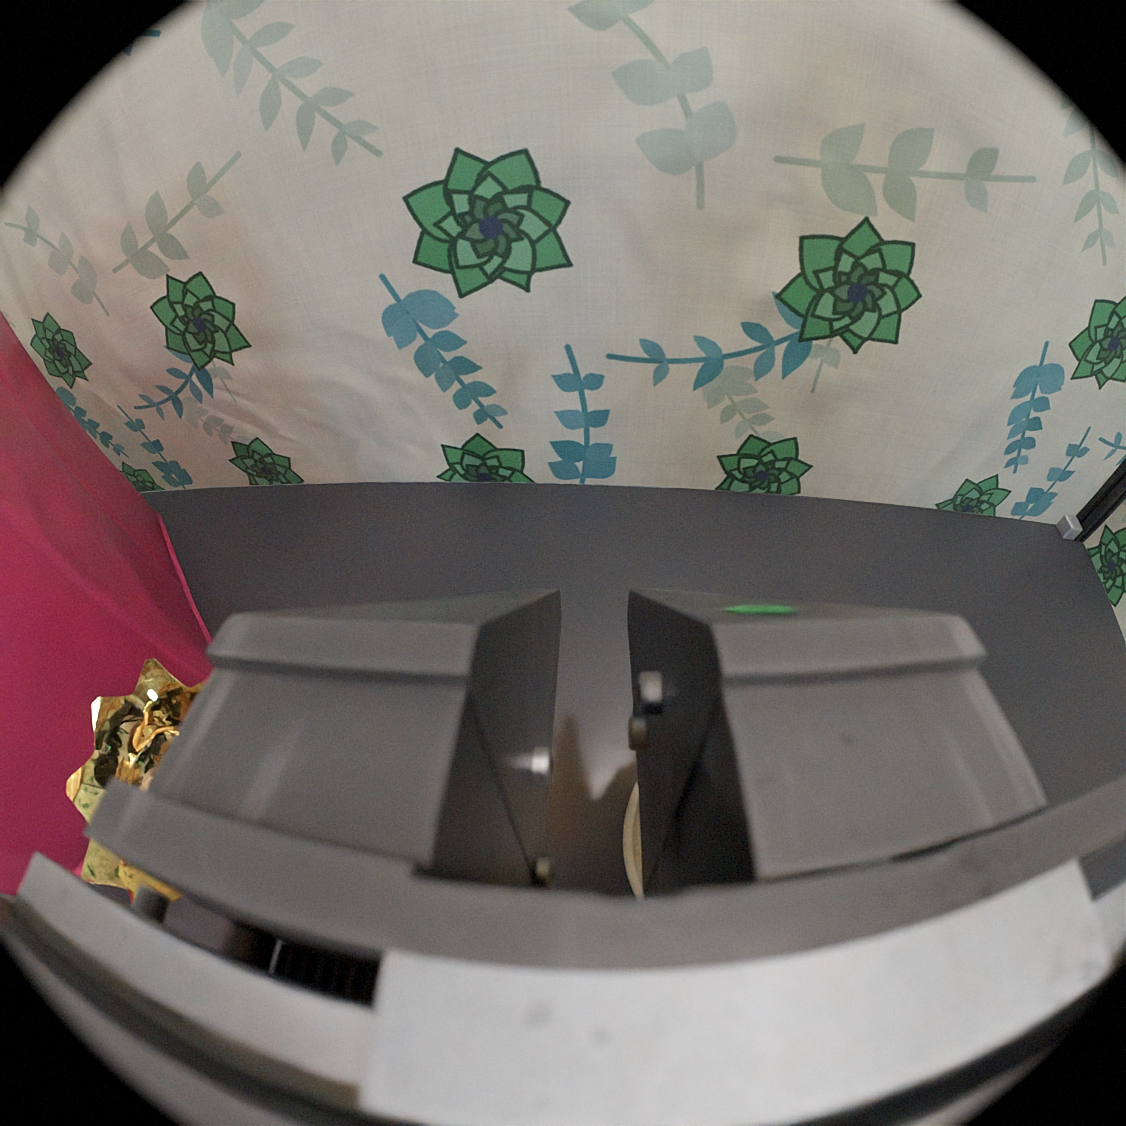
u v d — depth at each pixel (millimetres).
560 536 327
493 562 317
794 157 151
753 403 276
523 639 60
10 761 126
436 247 208
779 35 104
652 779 68
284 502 364
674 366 261
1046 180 111
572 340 253
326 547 333
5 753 123
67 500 168
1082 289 147
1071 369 192
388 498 357
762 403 275
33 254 156
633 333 246
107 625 163
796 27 99
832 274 197
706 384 269
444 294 232
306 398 296
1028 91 79
